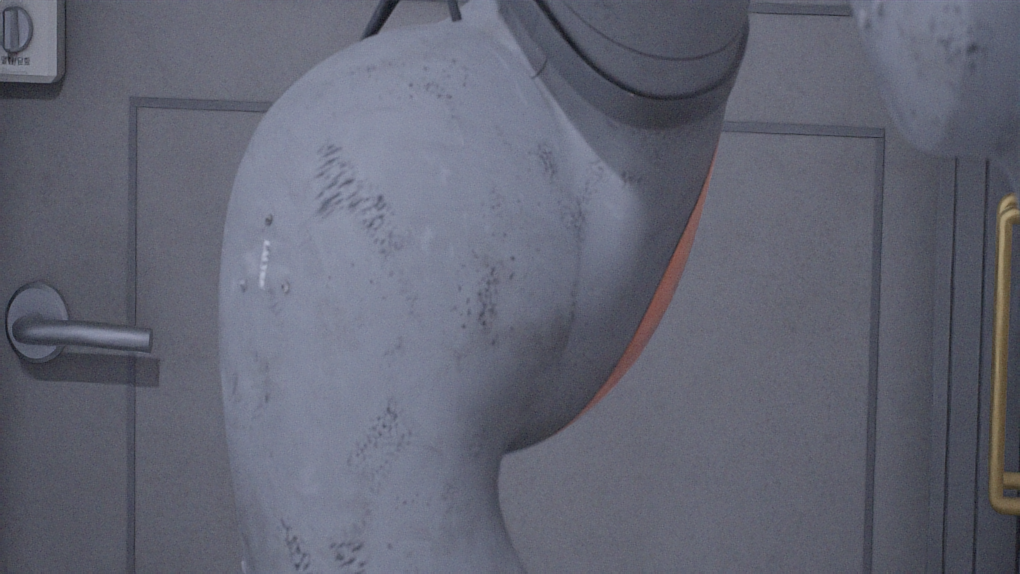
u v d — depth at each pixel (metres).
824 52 2.474
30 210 2.607
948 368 2.320
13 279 2.616
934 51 0.760
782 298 2.500
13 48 2.538
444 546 1.252
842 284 2.490
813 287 2.495
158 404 2.604
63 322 2.545
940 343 2.319
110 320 2.604
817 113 2.480
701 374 2.518
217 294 2.585
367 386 1.232
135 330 2.538
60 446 2.623
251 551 1.297
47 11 2.549
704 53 1.234
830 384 2.500
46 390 2.620
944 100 0.765
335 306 1.230
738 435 2.518
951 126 0.769
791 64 2.480
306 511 1.254
